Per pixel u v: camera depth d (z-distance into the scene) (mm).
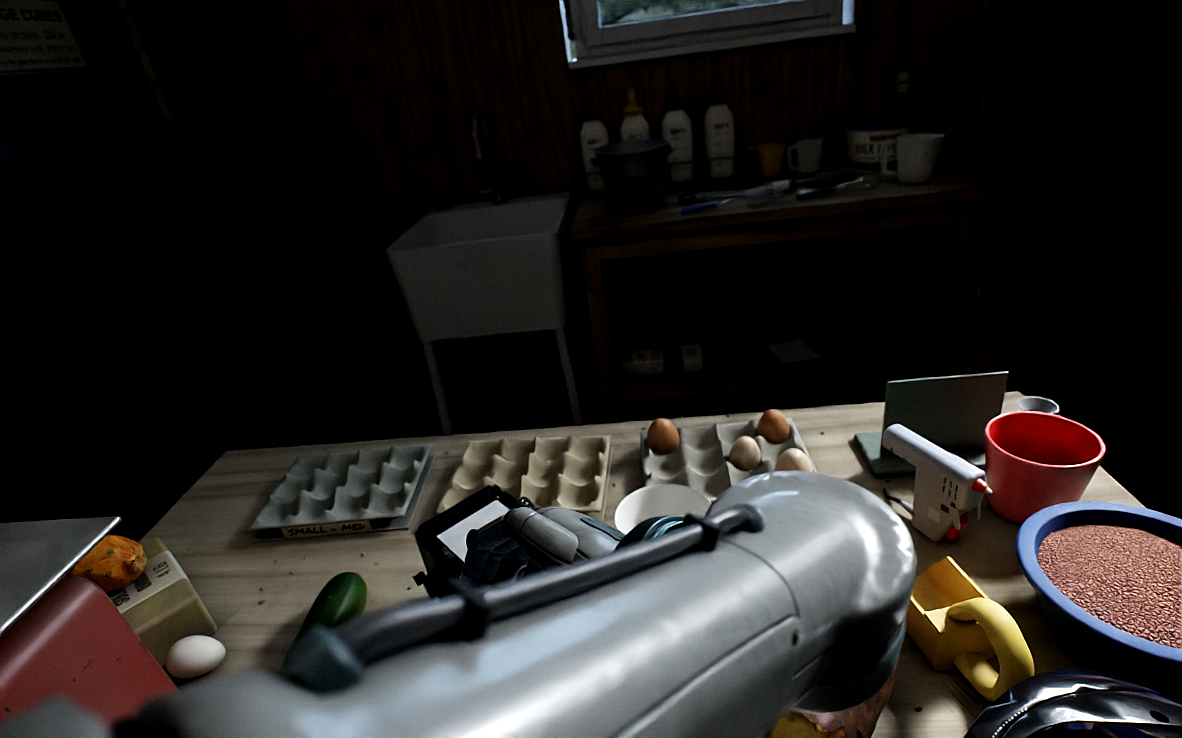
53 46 1808
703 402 2560
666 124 2244
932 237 2481
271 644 671
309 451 1018
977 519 644
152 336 2916
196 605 670
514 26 2234
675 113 2236
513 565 418
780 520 227
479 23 2236
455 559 590
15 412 2314
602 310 2093
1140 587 516
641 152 1908
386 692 101
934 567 619
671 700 132
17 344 2345
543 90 2326
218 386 2596
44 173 1775
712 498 757
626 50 2269
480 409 2744
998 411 760
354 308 2784
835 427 892
